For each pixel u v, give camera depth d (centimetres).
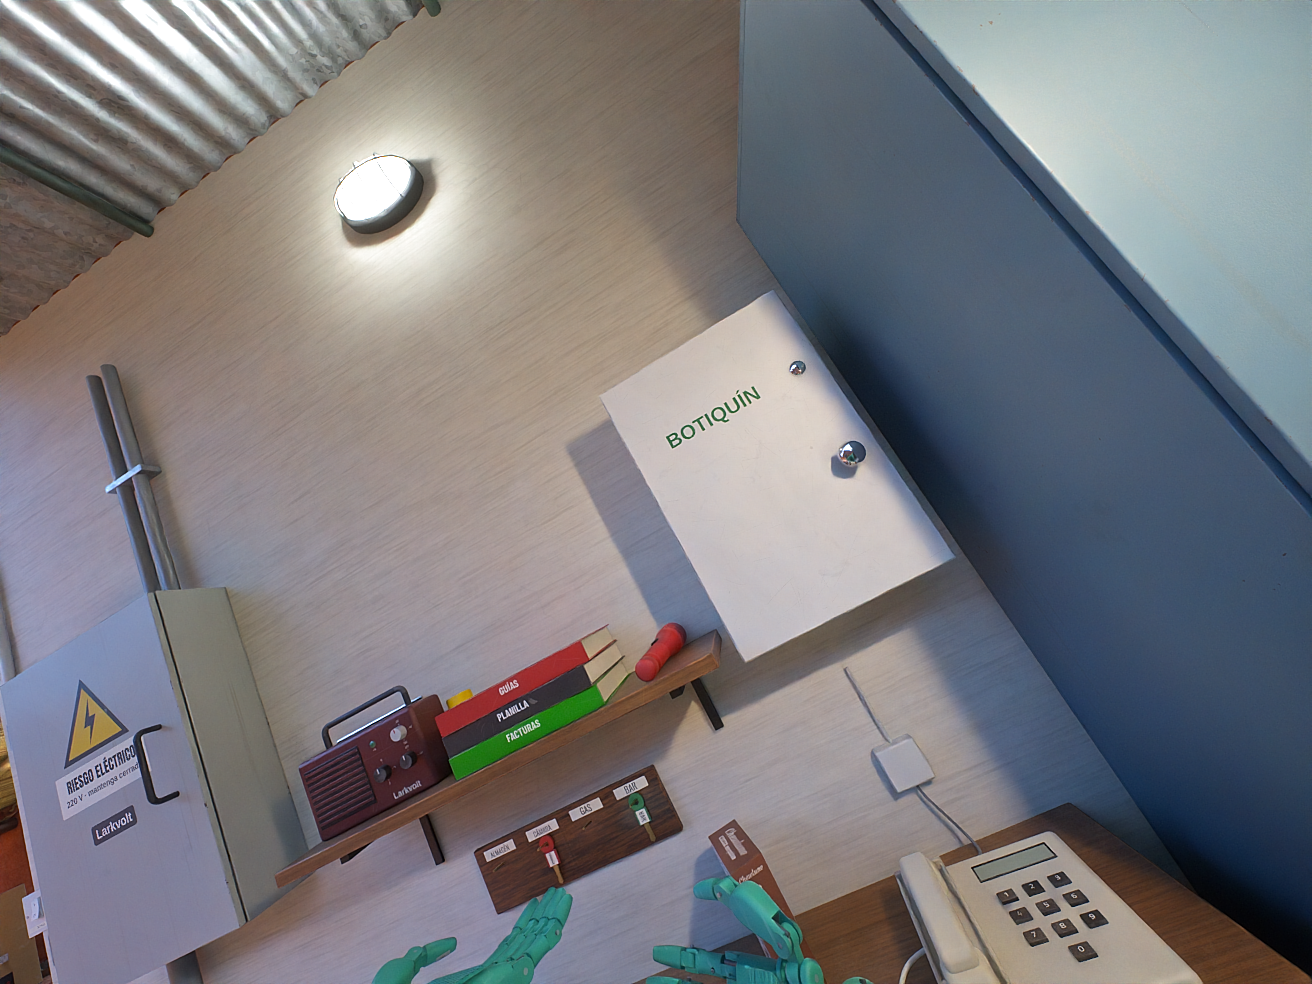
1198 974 40.8
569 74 95.8
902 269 49.3
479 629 85.8
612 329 87.2
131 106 97.1
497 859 78.8
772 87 53.5
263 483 100.1
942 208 40.3
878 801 69.3
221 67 99.6
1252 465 28.8
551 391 88.3
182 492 104.6
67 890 81.4
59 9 82.1
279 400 101.8
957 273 42.6
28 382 119.7
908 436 67.1
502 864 77.7
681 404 67.0
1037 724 66.3
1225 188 28.9
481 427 90.6
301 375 101.4
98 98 94.9
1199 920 44.4
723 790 73.9
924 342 52.3
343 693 90.2
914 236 45.2
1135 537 39.8
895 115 39.7
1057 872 51.0
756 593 61.8
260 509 99.5
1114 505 40.0
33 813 85.0
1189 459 32.2
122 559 106.0
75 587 108.1
